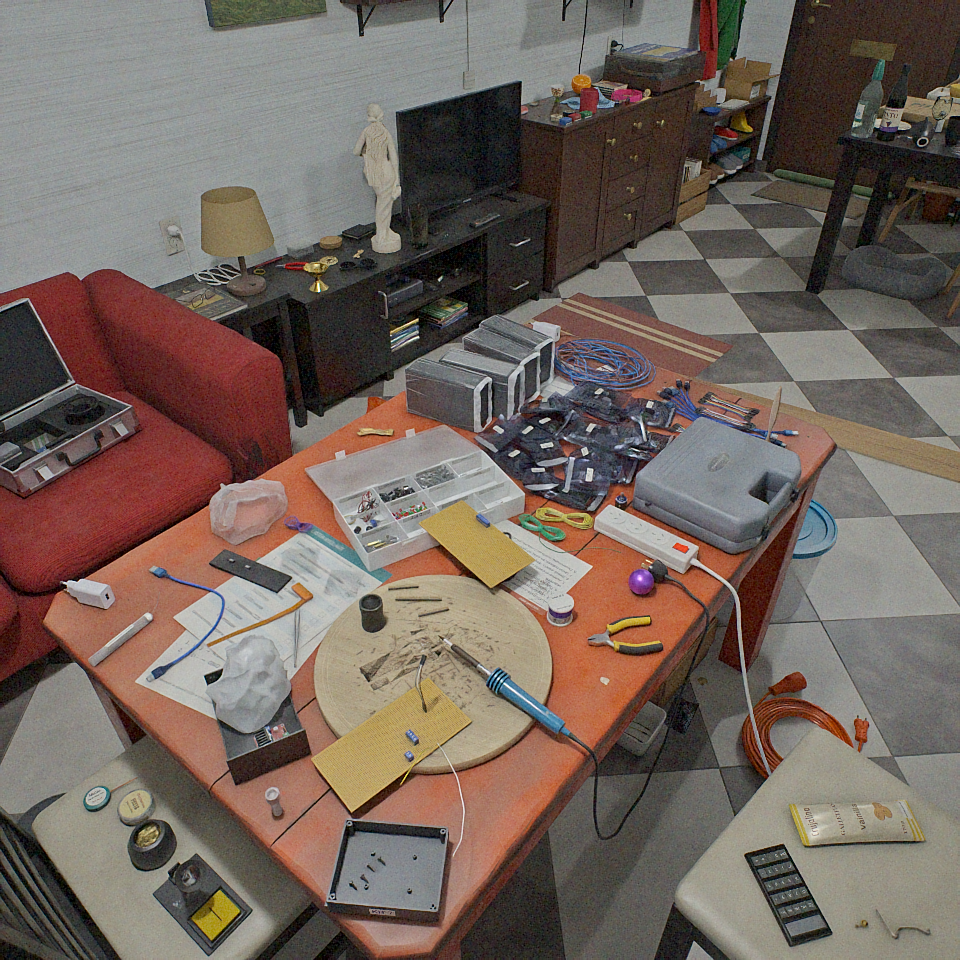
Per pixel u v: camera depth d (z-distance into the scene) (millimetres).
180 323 2214
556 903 1620
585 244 3969
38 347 2212
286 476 1556
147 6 2328
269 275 2902
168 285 2714
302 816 999
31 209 2314
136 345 2312
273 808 986
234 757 1001
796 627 2208
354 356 3024
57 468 2035
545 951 1547
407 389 1701
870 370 3338
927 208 4743
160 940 1132
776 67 5141
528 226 3532
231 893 1179
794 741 1920
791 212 4867
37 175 2289
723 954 1174
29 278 2389
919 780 1838
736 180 5365
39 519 1928
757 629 1968
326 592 1306
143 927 1146
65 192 2367
